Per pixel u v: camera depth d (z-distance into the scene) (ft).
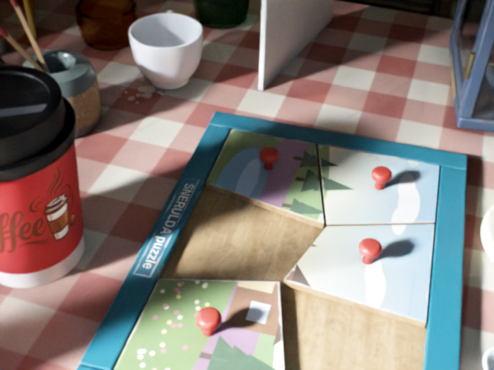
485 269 1.469
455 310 1.340
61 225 1.324
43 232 1.296
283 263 1.448
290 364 1.257
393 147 1.736
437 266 1.428
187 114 1.878
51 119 1.180
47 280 1.397
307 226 1.536
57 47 2.135
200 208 1.571
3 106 1.202
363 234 1.494
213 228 1.523
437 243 1.479
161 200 1.608
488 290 1.424
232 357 1.242
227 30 2.250
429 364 1.242
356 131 1.840
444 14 7.552
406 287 1.381
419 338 1.310
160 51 1.831
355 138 1.761
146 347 1.253
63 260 1.396
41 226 1.282
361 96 1.971
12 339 1.297
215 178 1.624
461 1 2.036
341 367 1.255
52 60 1.755
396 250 1.460
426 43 2.221
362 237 1.487
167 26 2.002
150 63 1.868
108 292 1.391
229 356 1.244
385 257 1.443
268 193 1.588
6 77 1.274
